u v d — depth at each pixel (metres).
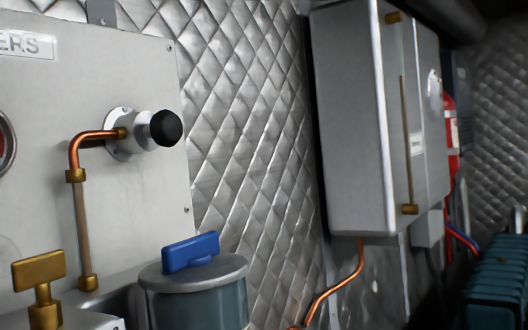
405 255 1.536
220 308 0.421
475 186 2.363
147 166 0.578
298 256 0.925
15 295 0.431
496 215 2.319
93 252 0.505
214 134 0.723
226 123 0.750
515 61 2.209
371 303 1.248
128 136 0.513
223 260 0.466
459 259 2.301
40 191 0.458
